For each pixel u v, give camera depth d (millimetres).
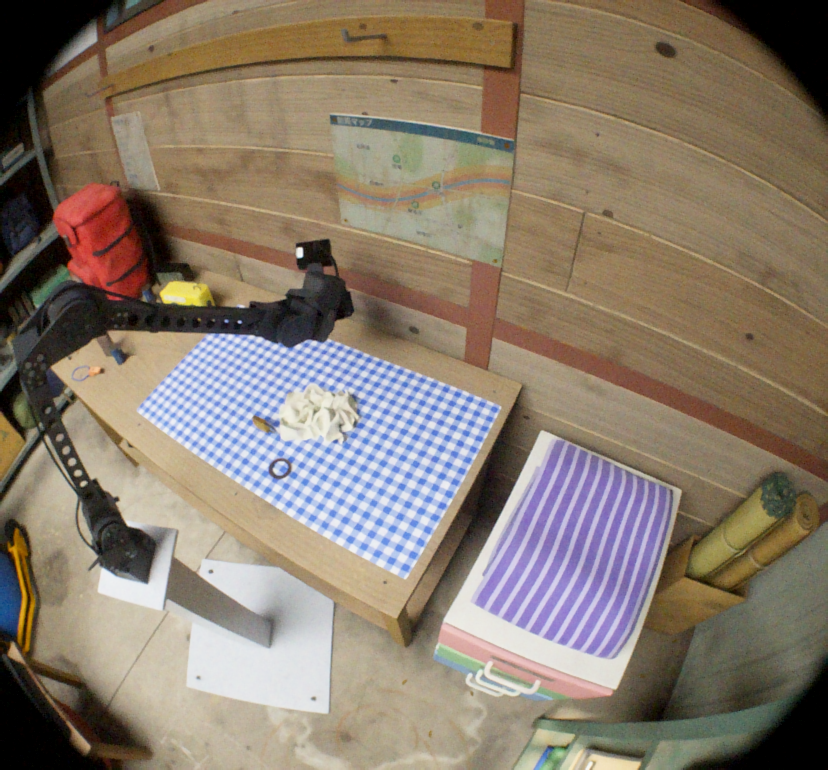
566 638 734
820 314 527
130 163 1135
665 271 674
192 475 899
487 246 822
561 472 924
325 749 1127
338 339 1138
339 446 945
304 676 1290
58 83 955
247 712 1193
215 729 1130
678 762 397
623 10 387
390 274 1007
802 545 855
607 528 845
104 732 994
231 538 1619
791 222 470
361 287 1080
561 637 739
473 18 489
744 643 907
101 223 1015
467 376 1058
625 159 576
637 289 729
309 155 854
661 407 883
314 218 986
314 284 788
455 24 507
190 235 1270
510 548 806
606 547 819
